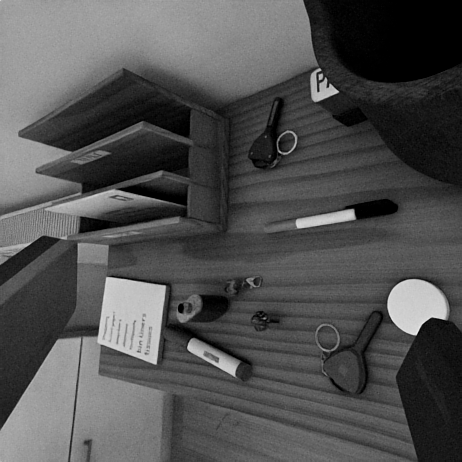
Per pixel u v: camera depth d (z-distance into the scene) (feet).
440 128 0.677
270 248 1.457
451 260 1.064
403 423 1.097
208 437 5.169
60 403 4.507
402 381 0.321
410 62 0.975
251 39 1.309
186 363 1.677
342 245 1.269
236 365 1.432
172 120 1.645
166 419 5.576
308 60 1.414
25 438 4.251
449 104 0.601
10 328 0.241
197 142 1.535
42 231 3.207
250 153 1.527
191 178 1.499
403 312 1.103
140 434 5.169
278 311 1.400
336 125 1.338
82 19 1.250
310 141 1.399
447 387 0.265
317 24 0.700
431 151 0.771
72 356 4.630
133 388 5.142
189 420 5.430
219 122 1.632
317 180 1.360
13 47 1.407
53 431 4.441
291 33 1.278
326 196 1.329
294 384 1.325
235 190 1.611
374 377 1.158
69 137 1.862
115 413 4.950
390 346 1.138
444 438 0.259
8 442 4.145
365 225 1.227
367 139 1.259
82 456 4.642
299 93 1.457
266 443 4.584
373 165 1.235
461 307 1.037
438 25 0.941
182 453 5.441
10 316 0.238
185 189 1.554
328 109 1.172
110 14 1.222
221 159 1.622
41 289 0.269
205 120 1.576
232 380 1.501
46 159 2.518
